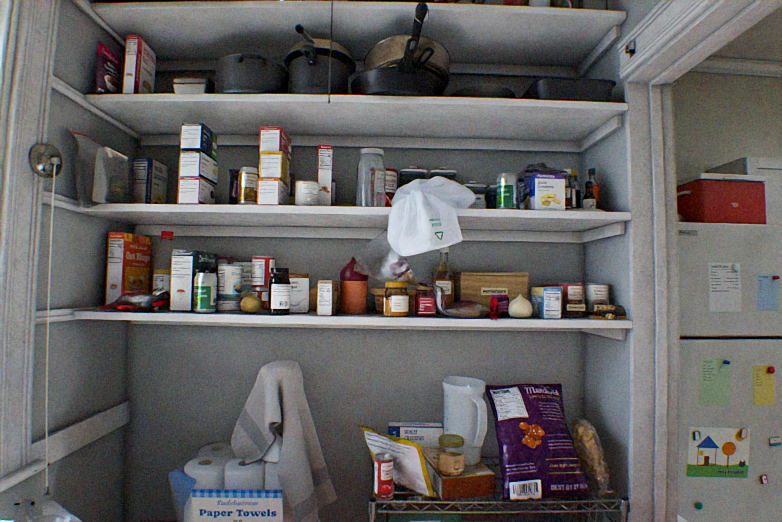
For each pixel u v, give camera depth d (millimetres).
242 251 1666
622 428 1369
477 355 1651
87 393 1405
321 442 1629
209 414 1631
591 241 1615
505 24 1430
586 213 1346
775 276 1835
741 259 1846
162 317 1318
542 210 1347
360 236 1653
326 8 1363
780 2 940
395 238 1280
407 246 1237
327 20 1428
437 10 1365
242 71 1351
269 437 1317
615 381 1422
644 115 1363
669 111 1365
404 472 1296
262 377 1339
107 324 1515
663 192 1339
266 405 1276
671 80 1346
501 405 1395
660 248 1329
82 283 1380
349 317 1324
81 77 1344
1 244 1052
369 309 1658
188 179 1336
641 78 1343
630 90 1367
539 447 1300
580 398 1645
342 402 1638
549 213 1345
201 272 1446
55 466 1252
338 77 1390
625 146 1385
